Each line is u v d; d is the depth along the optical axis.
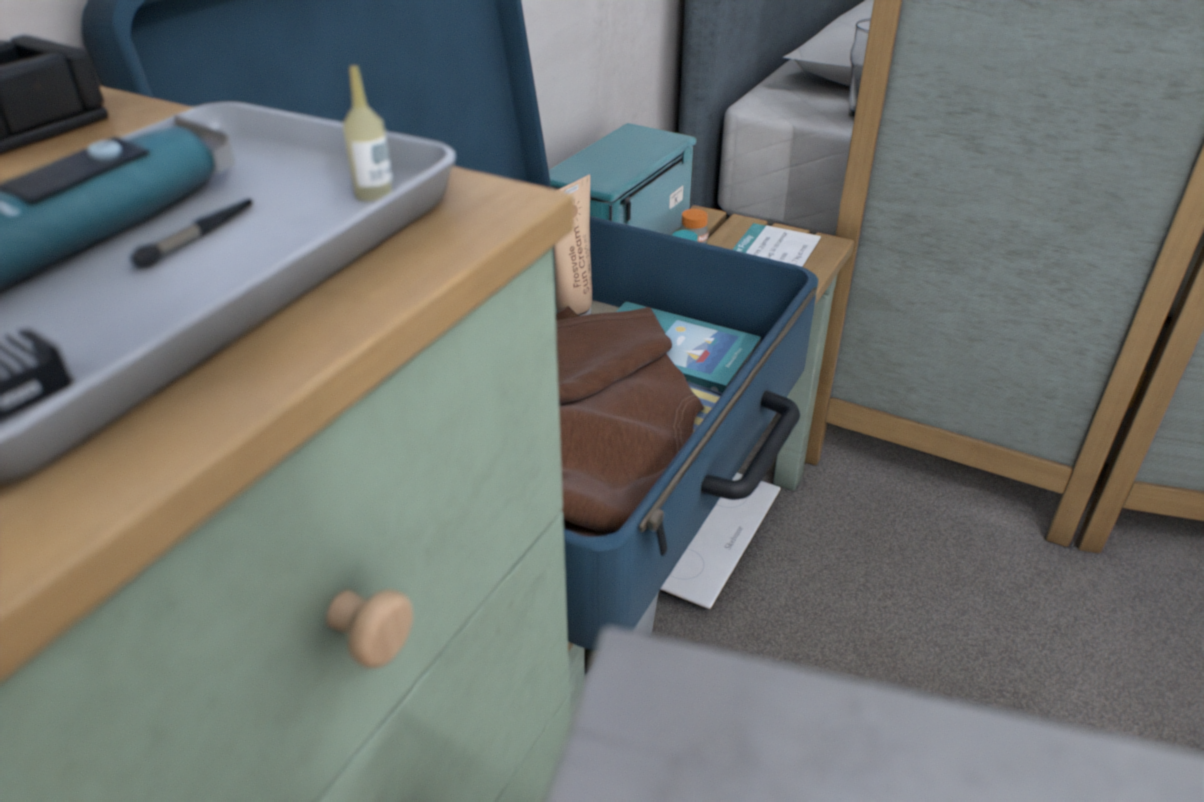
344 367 0.354
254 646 0.364
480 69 1.045
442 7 0.973
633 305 1.150
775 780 0.225
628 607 0.751
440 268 0.411
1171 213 1.161
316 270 0.386
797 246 1.342
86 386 0.299
